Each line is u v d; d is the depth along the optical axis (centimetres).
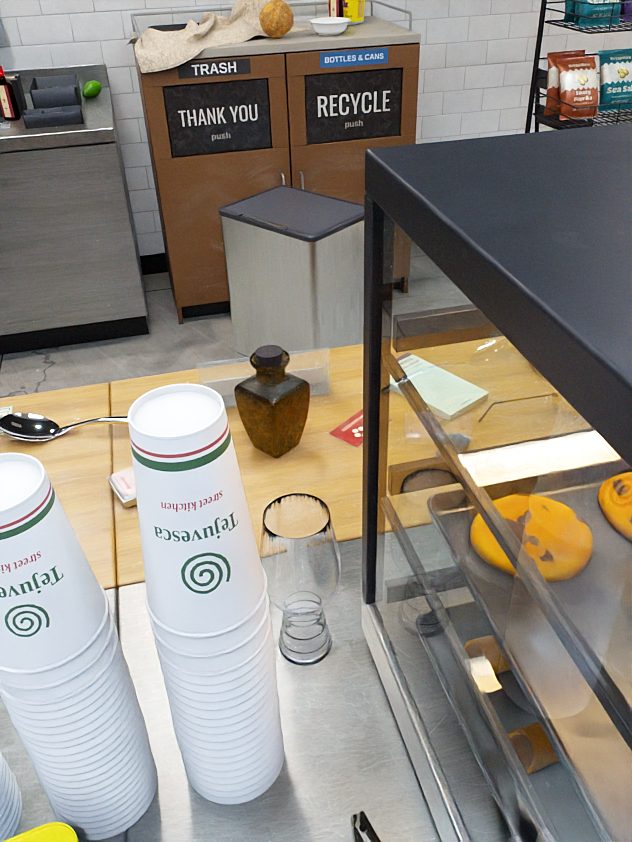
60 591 47.3
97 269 281.0
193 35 262.2
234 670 53.8
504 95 356.4
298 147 286.2
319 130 285.2
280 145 284.1
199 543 47.0
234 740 58.7
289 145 287.0
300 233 227.8
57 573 46.8
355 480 98.8
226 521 47.4
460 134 361.8
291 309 246.8
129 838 61.7
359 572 85.3
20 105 268.9
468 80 348.1
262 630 55.2
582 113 245.0
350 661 75.4
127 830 62.3
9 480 45.9
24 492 45.0
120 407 114.7
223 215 247.3
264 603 54.8
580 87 239.8
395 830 61.6
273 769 64.5
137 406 46.2
